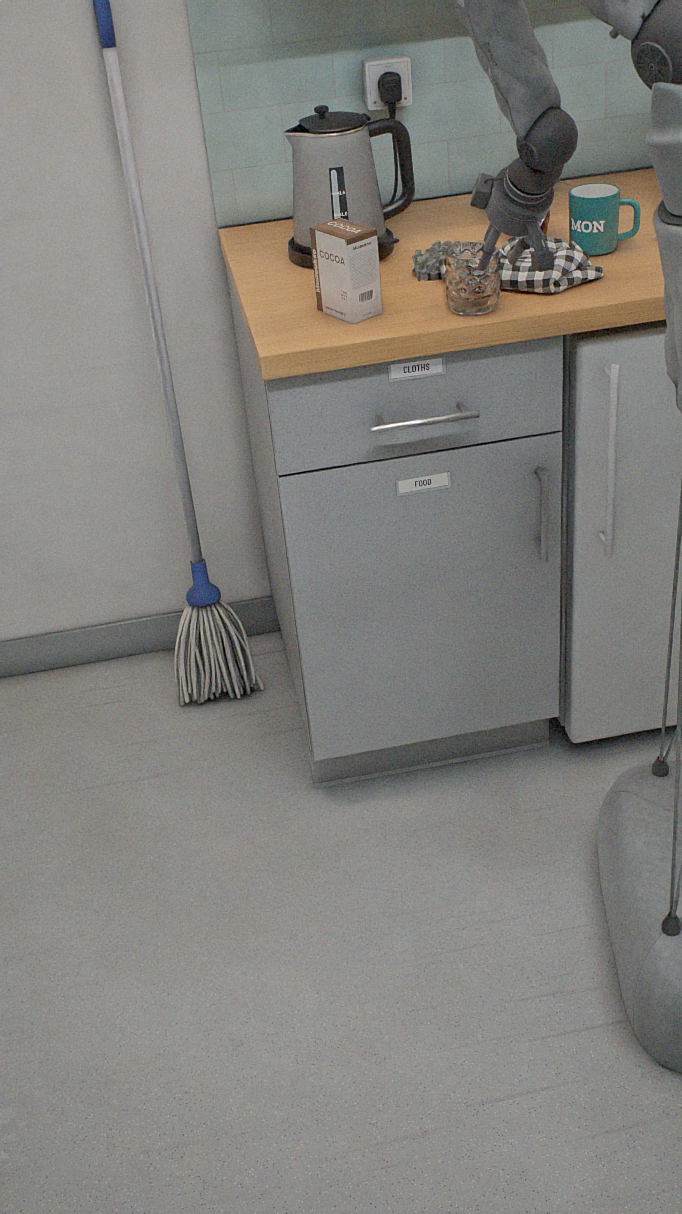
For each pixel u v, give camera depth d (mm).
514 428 2057
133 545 2752
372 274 1953
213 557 2801
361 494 2074
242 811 2440
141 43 2229
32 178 2317
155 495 2697
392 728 2345
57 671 2864
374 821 2387
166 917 2236
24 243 2376
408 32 2287
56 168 2315
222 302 2500
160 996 2096
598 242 2104
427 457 2058
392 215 2224
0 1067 2009
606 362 2028
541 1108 1870
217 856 2347
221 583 2840
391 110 2298
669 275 1502
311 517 2081
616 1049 1940
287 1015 2044
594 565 2234
